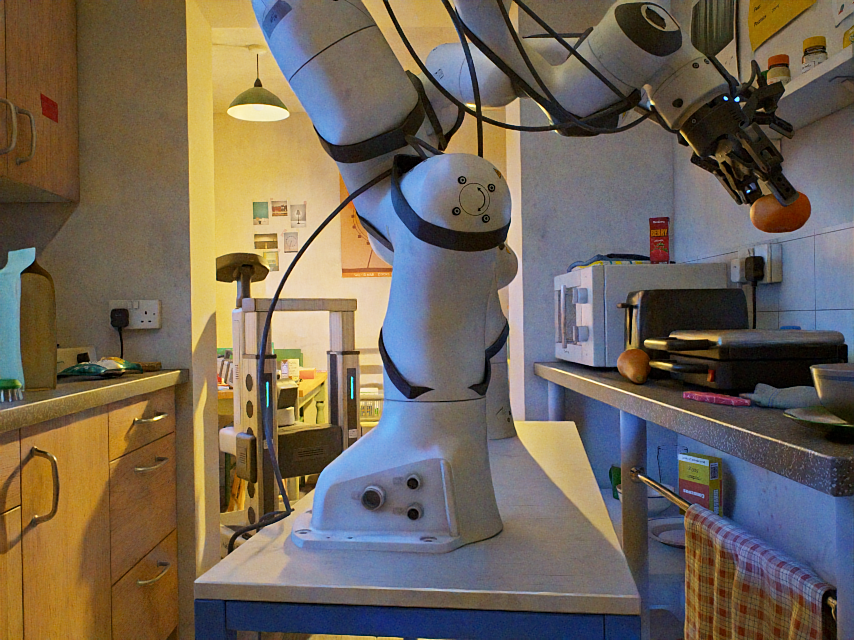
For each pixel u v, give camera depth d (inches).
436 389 29.85
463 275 28.92
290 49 29.04
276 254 190.99
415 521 29.46
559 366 81.49
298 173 191.28
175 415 88.89
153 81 88.89
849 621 28.99
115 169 88.76
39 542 55.33
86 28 88.63
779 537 66.46
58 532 58.38
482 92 52.83
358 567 26.84
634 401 50.80
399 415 30.28
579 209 90.57
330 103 29.25
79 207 88.63
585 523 32.09
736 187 39.20
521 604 24.15
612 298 71.26
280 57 29.64
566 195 90.51
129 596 73.03
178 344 89.03
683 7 86.76
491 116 192.86
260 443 104.98
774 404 41.56
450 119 58.69
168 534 85.70
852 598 28.88
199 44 94.63
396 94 29.44
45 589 56.13
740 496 74.09
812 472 28.71
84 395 59.83
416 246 28.48
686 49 38.34
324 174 191.49
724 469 77.70
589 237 90.61
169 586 85.34
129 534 73.30
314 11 28.46
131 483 74.07
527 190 90.36
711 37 78.63
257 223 190.87
